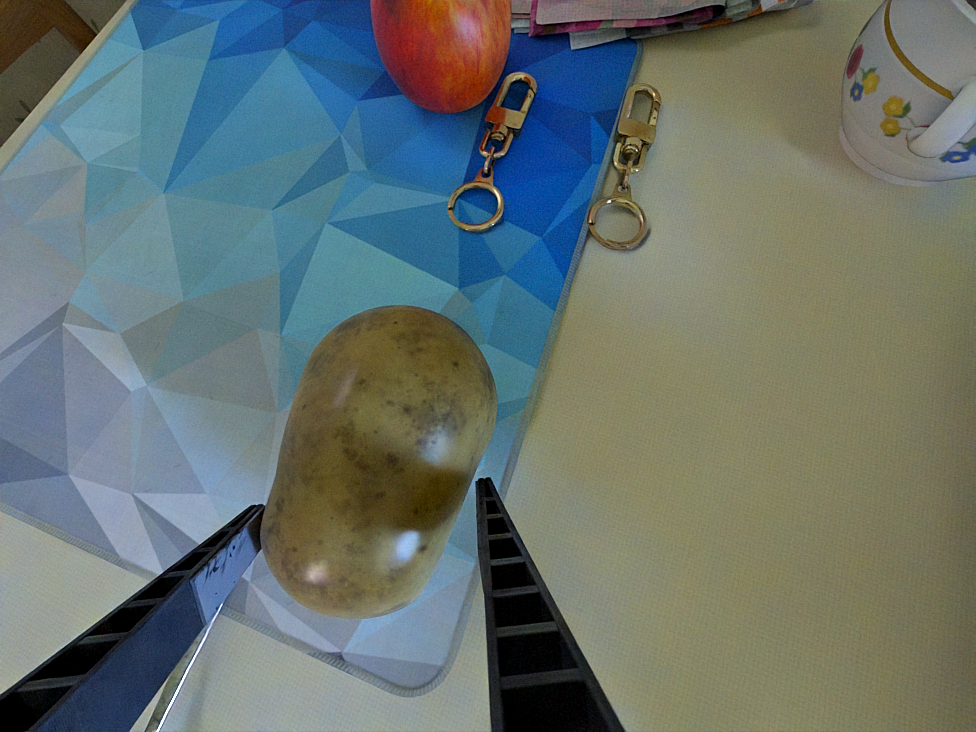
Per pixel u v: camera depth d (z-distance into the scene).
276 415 0.190
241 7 0.282
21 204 0.244
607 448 0.176
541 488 0.173
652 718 0.146
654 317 0.191
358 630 0.160
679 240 0.202
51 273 0.226
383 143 0.234
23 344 0.214
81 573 0.179
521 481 0.174
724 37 0.240
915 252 0.190
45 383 0.206
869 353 0.178
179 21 0.283
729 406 0.176
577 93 0.233
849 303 0.185
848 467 0.165
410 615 0.160
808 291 0.189
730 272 0.195
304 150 0.237
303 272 0.212
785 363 0.180
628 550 0.163
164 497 0.183
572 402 0.183
